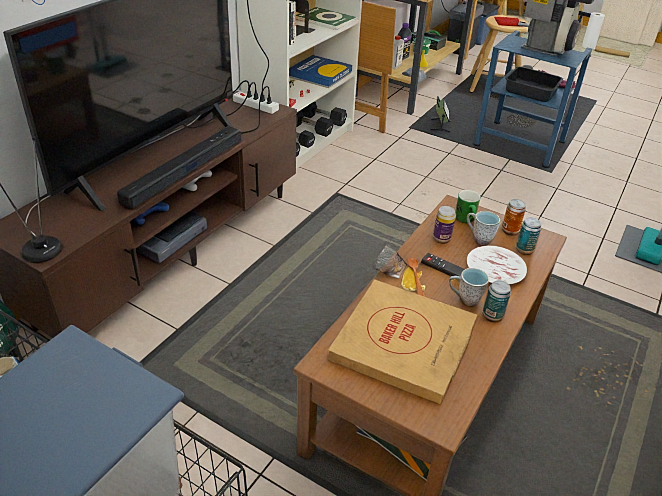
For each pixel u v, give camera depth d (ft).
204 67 8.013
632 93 14.263
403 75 12.581
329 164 11.012
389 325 5.742
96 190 7.260
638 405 6.990
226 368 7.199
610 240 9.564
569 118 11.723
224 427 6.550
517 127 12.499
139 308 7.942
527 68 11.339
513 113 13.016
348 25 10.402
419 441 5.108
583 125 12.757
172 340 7.501
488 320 6.044
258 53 9.396
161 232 8.131
